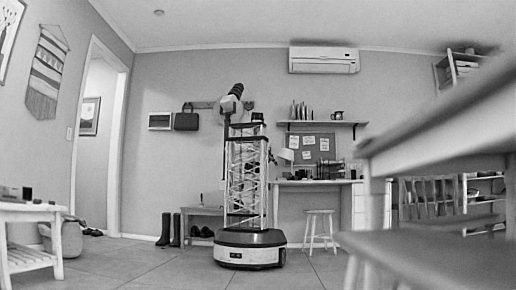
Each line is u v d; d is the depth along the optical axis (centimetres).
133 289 156.4
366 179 118.5
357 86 387.2
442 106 52.8
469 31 324.5
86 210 365.4
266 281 200.8
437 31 338.3
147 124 385.8
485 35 325.6
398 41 376.1
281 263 244.9
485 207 348.6
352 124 367.1
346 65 375.7
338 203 359.8
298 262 266.8
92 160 378.6
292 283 194.9
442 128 60.7
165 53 404.6
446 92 51.0
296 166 368.4
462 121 52.3
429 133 67.3
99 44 306.9
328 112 381.7
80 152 381.3
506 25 290.8
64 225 198.3
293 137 375.7
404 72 389.5
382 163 102.2
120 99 375.4
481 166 118.5
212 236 341.3
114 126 368.5
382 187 114.8
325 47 376.4
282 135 377.8
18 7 167.5
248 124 267.6
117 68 369.8
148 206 365.2
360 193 302.5
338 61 374.5
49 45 216.7
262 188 251.7
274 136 377.9
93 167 376.7
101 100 394.9
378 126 376.3
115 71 402.7
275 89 389.3
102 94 396.6
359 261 92.5
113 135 366.3
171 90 393.6
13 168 177.6
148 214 363.2
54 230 146.7
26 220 121.8
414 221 124.4
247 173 275.0
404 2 290.3
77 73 270.0
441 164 119.6
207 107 385.5
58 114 241.1
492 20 288.7
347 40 385.1
